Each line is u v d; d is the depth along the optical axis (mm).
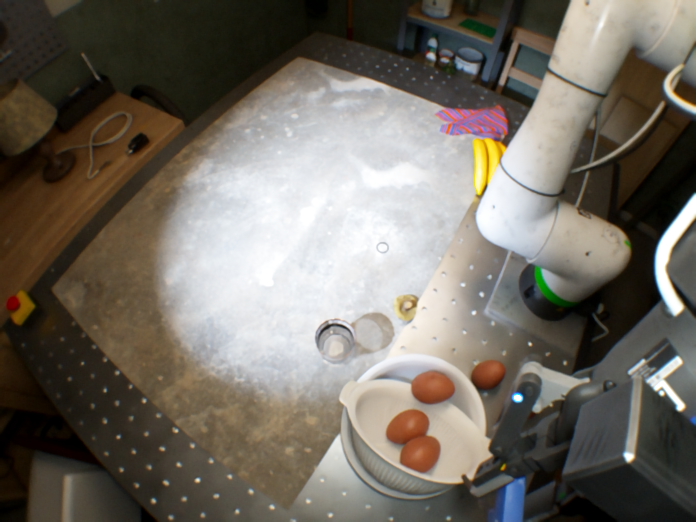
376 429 566
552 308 682
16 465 1123
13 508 1087
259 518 538
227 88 1952
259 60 2049
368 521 542
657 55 318
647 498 60
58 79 1047
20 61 860
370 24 1995
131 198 894
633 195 1817
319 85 1126
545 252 563
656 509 60
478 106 1093
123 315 723
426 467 472
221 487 563
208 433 611
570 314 721
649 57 331
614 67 358
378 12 1893
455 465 496
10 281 773
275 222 849
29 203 914
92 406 625
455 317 739
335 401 652
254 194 891
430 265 797
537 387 147
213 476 572
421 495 476
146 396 638
